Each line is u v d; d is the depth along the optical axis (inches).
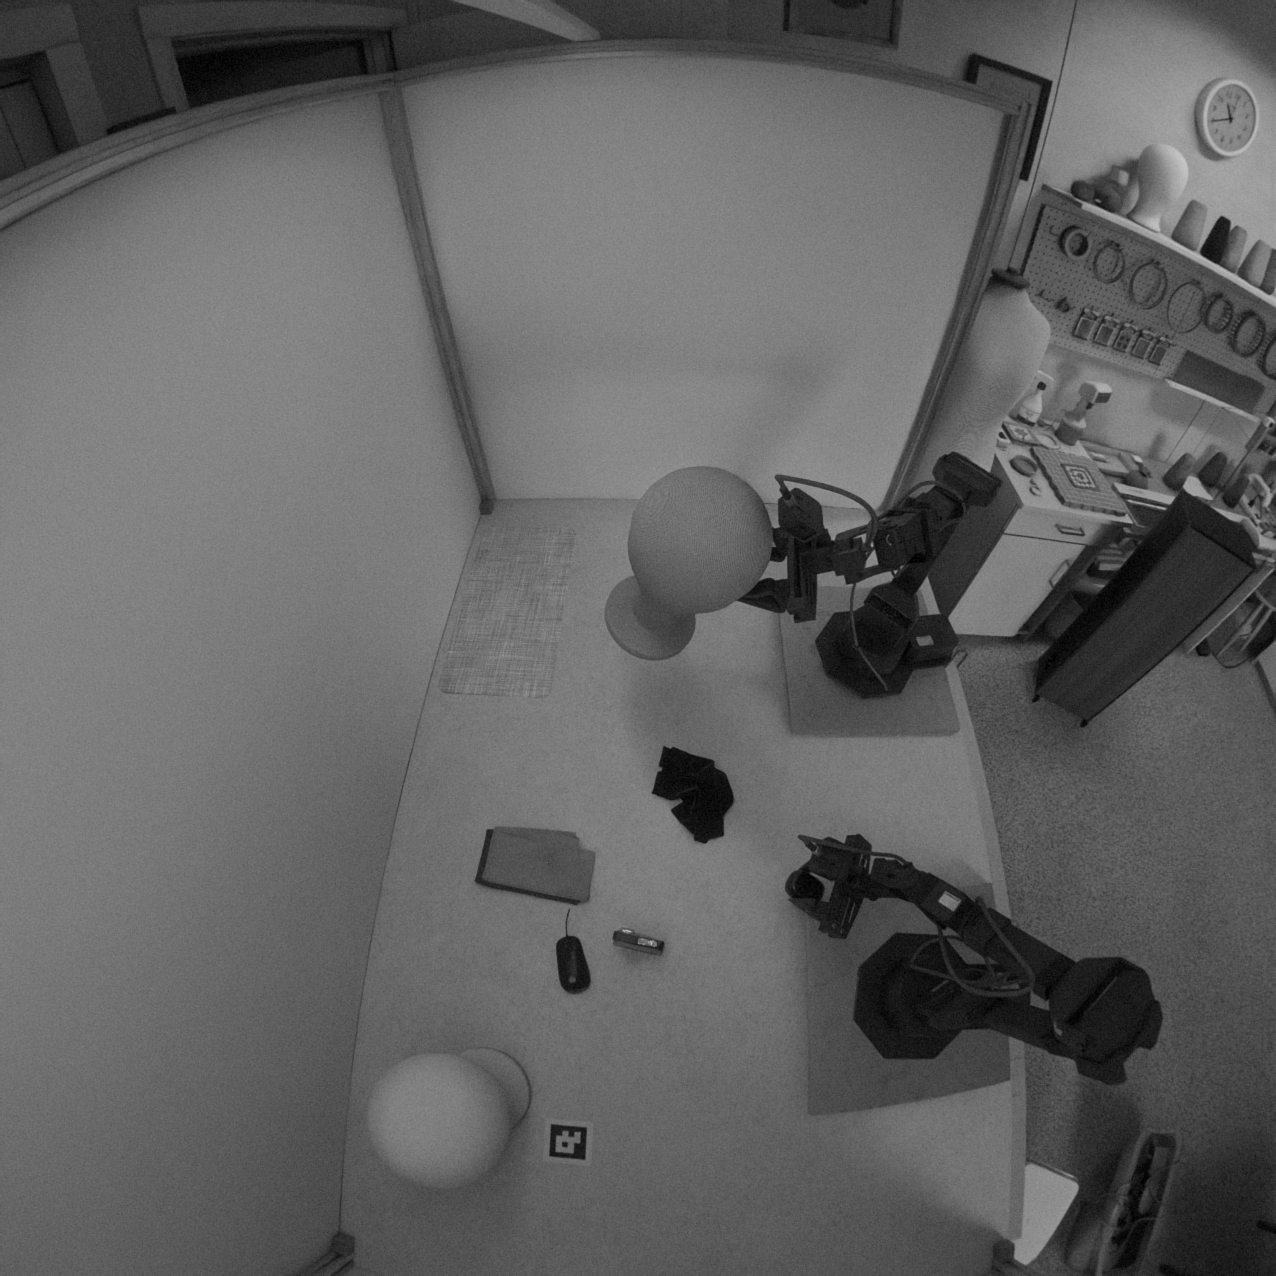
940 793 35.36
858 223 30.12
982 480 28.13
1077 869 59.38
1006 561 65.38
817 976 28.42
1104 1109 39.12
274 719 22.87
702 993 28.79
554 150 27.48
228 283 16.54
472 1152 16.10
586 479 51.65
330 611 27.77
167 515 15.81
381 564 33.46
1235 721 69.22
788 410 43.86
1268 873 51.78
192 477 16.88
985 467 56.00
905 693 39.46
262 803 21.58
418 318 34.85
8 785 9.04
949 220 28.57
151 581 15.29
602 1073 26.08
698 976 29.41
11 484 9.06
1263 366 45.83
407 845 34.29
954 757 36.88
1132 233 42.11
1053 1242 29.54
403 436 35.07
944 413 51.76
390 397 32.54
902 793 35.58
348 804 29.35
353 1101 24.10
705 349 39.79
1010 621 75.90
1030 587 68.96
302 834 24.54
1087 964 14.52
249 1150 14.90
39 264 7.95
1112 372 59.29
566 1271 18.36
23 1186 4.65
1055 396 65.28
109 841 12.72
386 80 21.45
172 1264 7.76
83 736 12.16
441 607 44.00
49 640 10.93
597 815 35.61
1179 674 76.27
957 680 40.81
